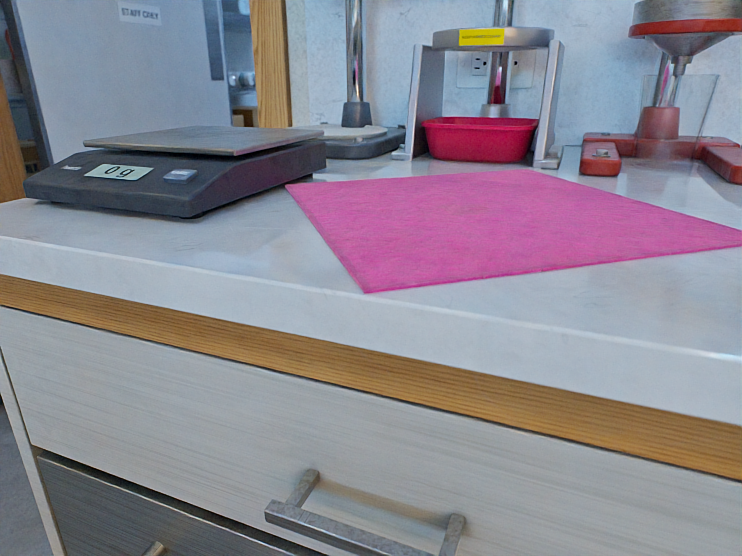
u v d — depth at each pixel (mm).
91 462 437
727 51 648
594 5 685
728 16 493
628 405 235
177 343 340
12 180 1449
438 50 649
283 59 878
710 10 492
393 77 822
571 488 262
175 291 295
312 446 325
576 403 244
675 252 300
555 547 279
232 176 399
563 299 242
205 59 2071
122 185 389
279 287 264
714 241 318
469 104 791
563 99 739
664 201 426
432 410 280
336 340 262
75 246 322
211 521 402
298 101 914
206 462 374
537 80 743
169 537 431
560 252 300
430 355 243
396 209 397
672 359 200
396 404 287
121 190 382
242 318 282
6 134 1416
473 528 297
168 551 439
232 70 3432
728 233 333
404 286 254
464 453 280
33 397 436
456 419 275
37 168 1916
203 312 292
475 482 284
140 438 396
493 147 597
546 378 224
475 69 764
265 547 383
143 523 439
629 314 227
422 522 311
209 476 379
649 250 302
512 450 268
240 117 3000
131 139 468
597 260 287
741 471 225
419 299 243
